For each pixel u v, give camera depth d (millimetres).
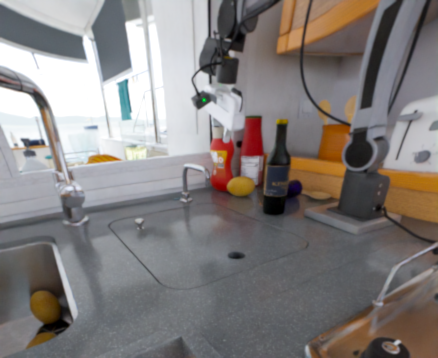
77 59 3596
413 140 647
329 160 756
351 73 985
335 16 624
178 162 833
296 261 436
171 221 632
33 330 585
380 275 390
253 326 305
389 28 444
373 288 362
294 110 992
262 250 479
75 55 3584
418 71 854
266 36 821
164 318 322
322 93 1027
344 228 539
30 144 3893
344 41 739
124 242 531
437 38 830
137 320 321
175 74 1208
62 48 3507
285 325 305
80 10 3073
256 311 328
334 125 761
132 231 582
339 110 1053
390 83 474
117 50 2795
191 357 265
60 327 591
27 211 671
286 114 981
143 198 819
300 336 289
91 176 724
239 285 380
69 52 3548
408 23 444
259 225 589
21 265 575
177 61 1165
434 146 622
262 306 336
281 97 939
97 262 457
